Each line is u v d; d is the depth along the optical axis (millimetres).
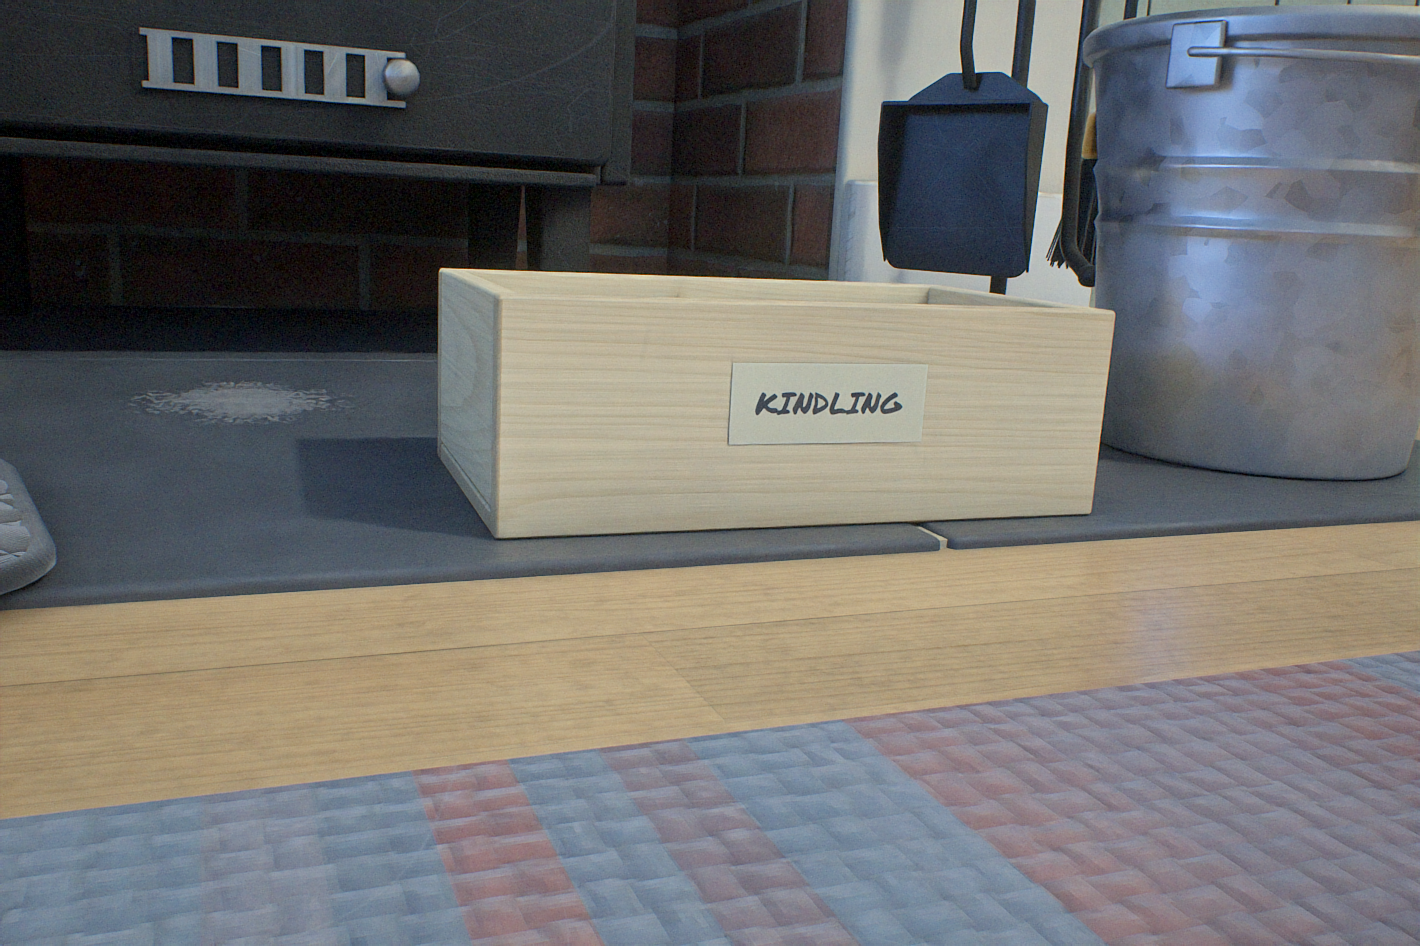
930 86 853
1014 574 437
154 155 741
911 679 332
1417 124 560
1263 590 434
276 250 1188
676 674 327
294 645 333
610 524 439
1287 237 580
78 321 1005
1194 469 625
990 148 829
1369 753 287
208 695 297
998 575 435
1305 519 532
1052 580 432
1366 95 555
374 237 1219
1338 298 584
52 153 721
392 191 1216
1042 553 467
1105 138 655
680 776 257
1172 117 601
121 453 531
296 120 799
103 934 193
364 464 535
